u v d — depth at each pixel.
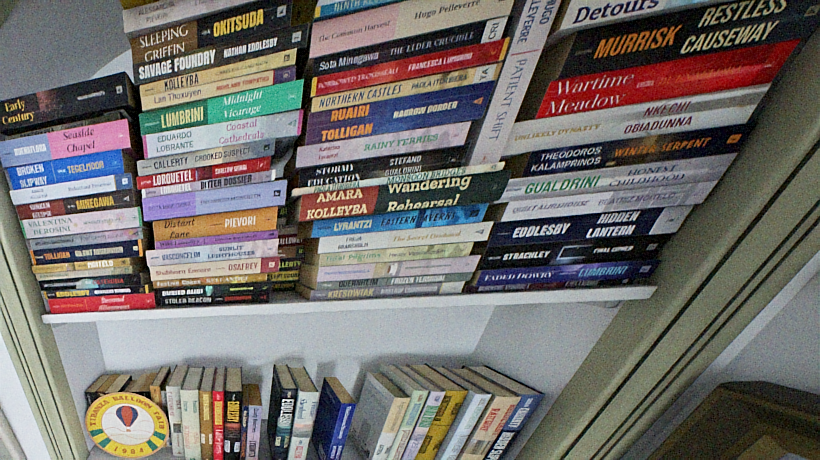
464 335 0.764
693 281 0.407
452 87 0.388
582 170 0.402
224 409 0.732
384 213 0.467
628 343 0.470
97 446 0.948
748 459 0.415
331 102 0.416
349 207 0.452
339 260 0.508
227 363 0.934
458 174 0.413
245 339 0.882
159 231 0.558
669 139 0.374
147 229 0.605
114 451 0.886
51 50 0.536
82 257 0.597
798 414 0.365
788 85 0.339
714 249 0.389
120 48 0.598
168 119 0.461
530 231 0.450
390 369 0.740
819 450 0.364
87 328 0.895
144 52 0.431
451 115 0.399
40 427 0.799
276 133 0.444
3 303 0.627
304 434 0.722
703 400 0.441
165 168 0.493
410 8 0.363
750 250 0.381
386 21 0.372
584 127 0.389
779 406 0.377
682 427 0.459
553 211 0.426
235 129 0.448
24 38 0.490
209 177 0.487
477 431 0.626
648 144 0.379
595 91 0.373
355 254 0.500
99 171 0.512
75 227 0.563
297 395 0.694
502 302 0.485
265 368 0.918
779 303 0.411
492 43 0.361
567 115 0.387
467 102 0.391
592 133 0.390
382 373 0.758
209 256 0.548
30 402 0.757
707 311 0.418
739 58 0.341
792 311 0.405
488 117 0.396
